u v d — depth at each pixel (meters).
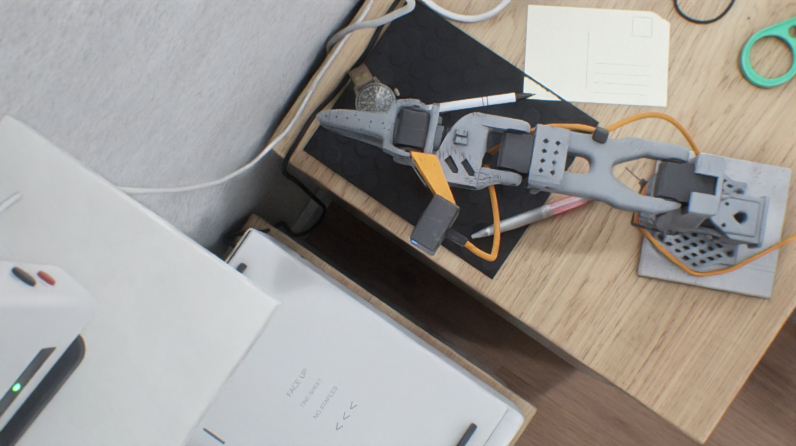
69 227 0.629
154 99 0.849
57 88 0.680
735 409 1.907
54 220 0.630
